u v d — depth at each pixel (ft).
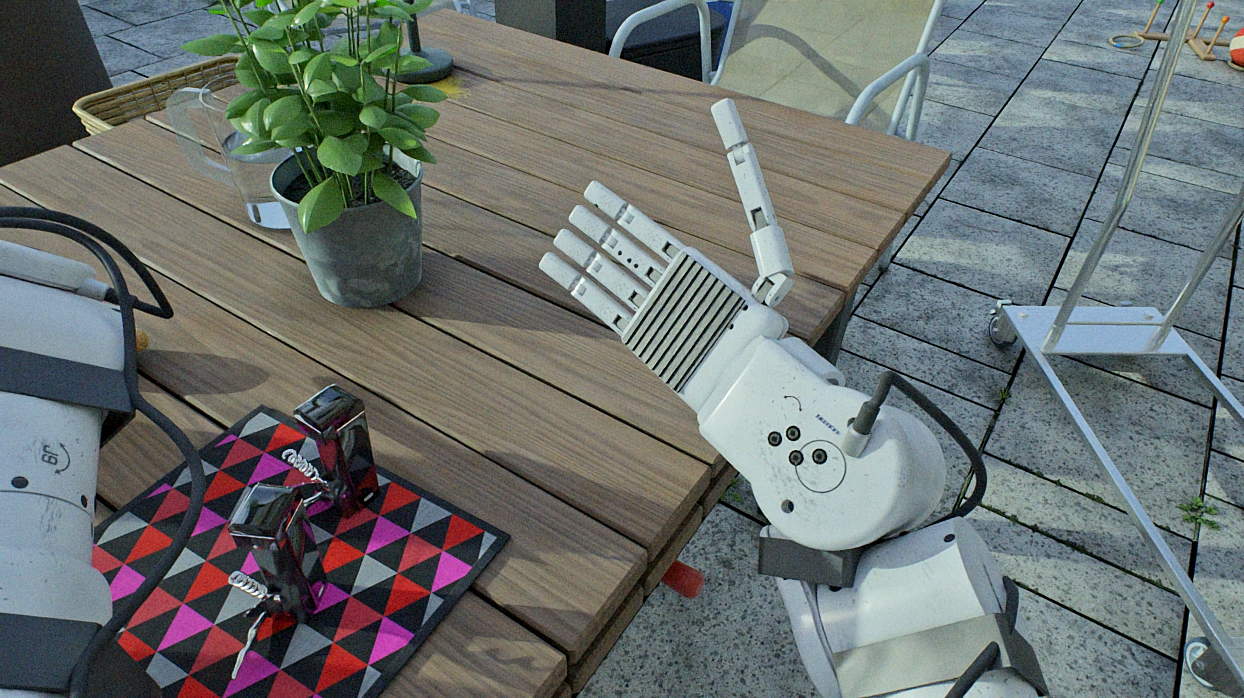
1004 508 5.172
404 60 2.173
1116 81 10.718
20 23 5.731
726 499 5.139
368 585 1.830
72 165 3.250
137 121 3.565
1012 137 9.337
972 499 1.365
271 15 2.319
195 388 2.311
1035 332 5.943
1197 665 4.242
